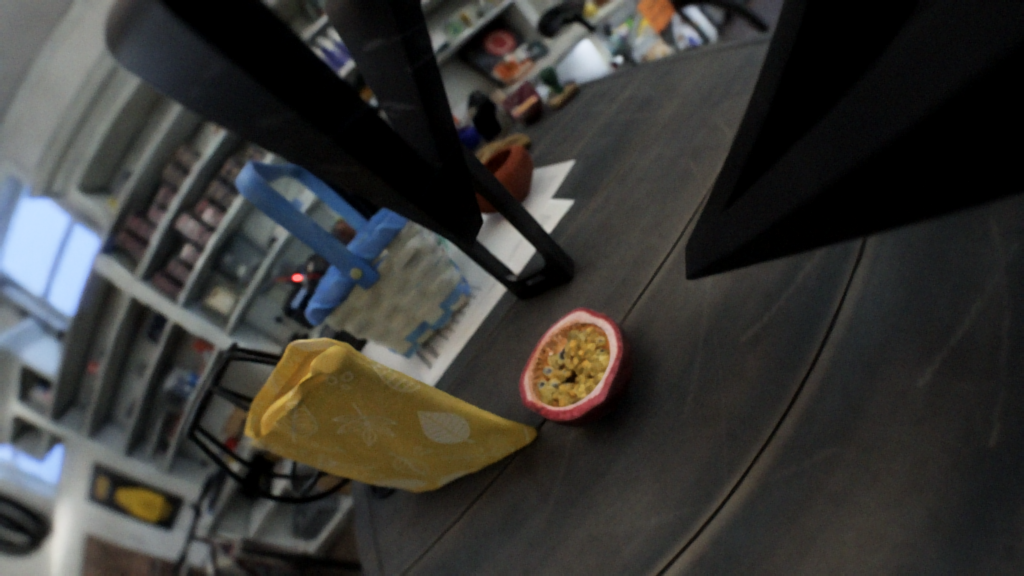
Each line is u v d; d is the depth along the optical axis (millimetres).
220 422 1562
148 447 1277
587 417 131
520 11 1460
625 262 209
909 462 60
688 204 197
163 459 1312
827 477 78
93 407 943
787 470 89
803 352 107
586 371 146
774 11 1641
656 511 113
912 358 73
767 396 109
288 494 1905
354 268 235
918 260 83
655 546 105
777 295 127
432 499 201
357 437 135
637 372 160
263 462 1620
